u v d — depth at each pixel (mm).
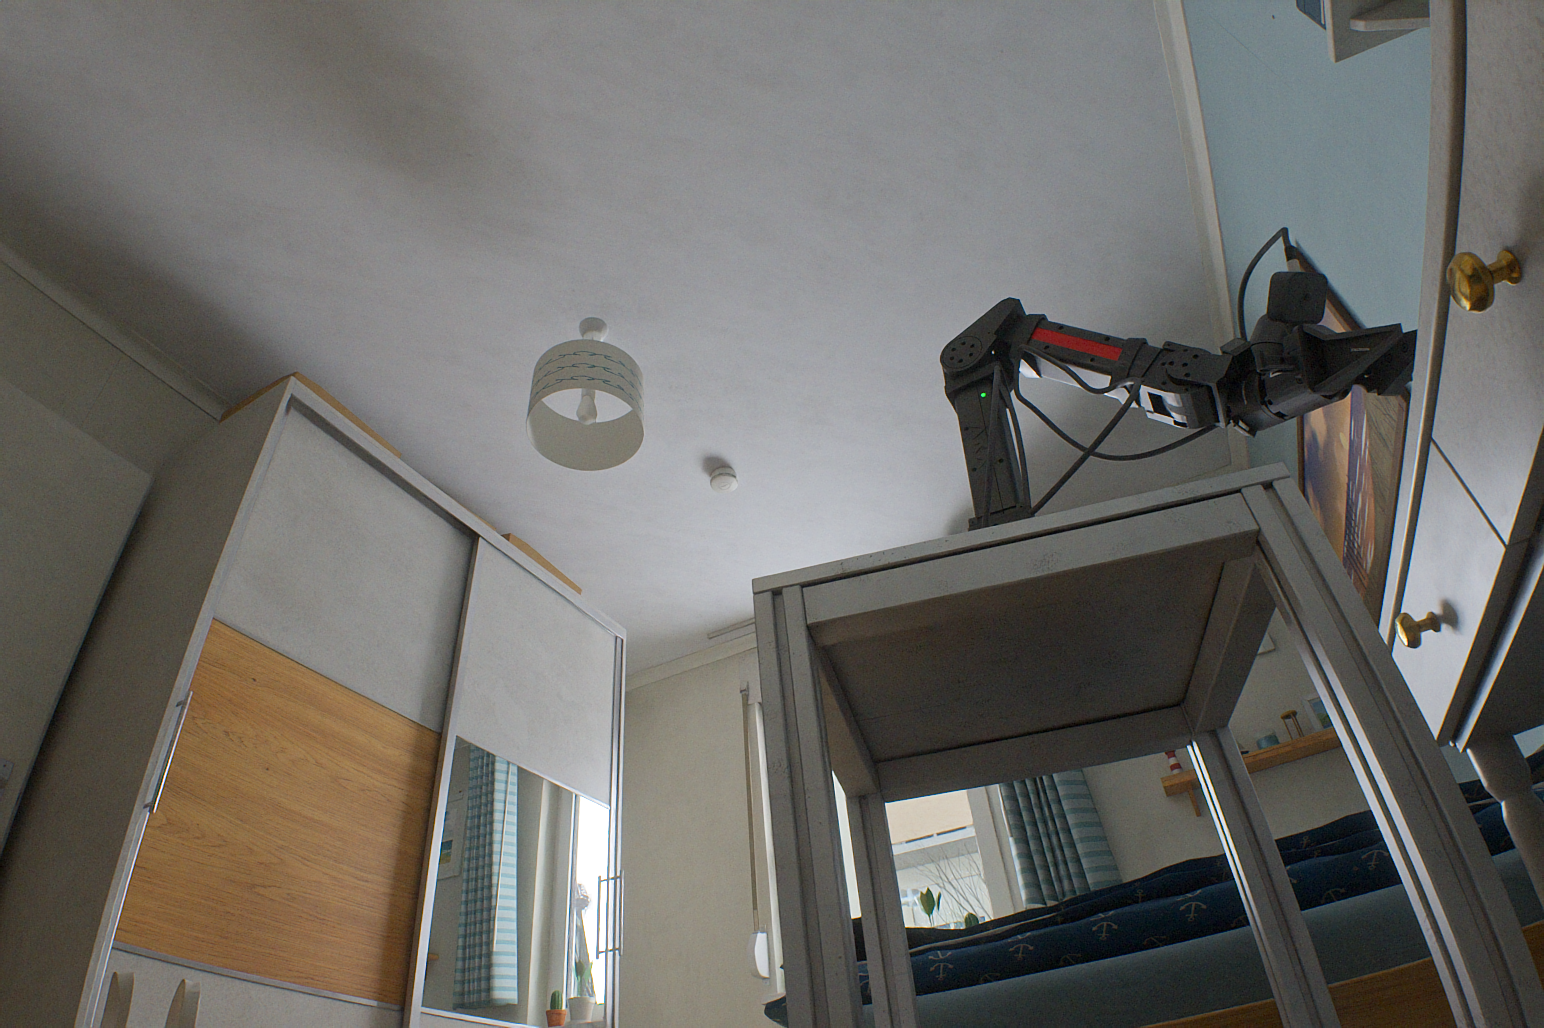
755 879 3388
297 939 1739
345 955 1828
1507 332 433
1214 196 2315
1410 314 1438
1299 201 1745
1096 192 2354
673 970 3395
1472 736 758
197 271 2333
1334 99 1384
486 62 1970
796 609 660
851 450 3121
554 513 3285
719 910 3443
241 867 1689
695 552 3542
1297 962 729
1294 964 728
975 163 2268
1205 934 1009
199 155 2066
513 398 2813
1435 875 433
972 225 2419
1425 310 514
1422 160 1184
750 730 3839
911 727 896
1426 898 446
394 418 2843
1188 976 900
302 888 1799
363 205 2232
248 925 1653
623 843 3847
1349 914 853
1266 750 2658
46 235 2179
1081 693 862
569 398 2830
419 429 2891
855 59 2031
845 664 780
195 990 1196
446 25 1892
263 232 2262
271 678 1928
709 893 3506
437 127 2084
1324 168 1550
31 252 2208
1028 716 896
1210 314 2720
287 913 1743
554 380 2247
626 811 3934
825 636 665
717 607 3879
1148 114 2173
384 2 1835
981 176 2299
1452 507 592
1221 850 2677
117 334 2442
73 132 1966
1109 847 2790
